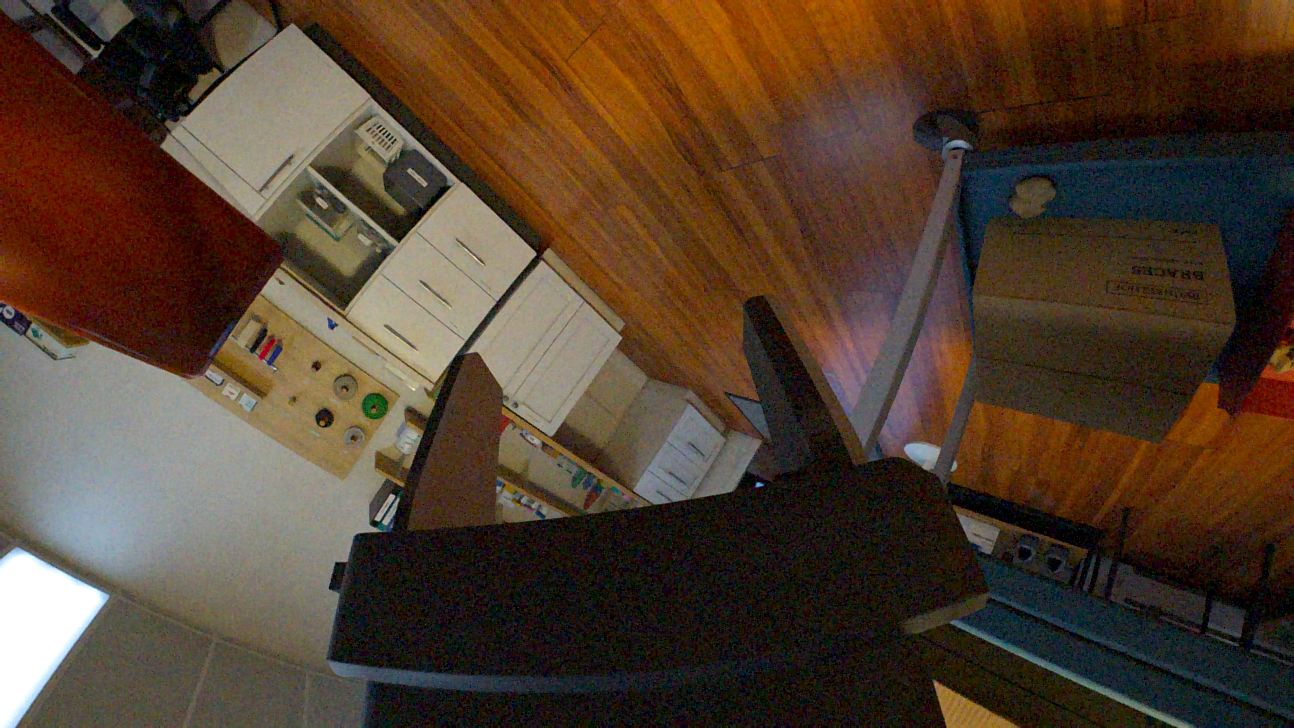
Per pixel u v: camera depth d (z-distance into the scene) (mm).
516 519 2617
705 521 52
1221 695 73
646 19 628
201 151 966
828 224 840
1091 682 122
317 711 1622
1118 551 760
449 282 1629
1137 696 102
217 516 1554
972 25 347
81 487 1103
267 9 1168
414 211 1751
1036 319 353
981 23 337
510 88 1019
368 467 2029
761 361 98
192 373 72
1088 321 303
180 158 62
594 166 1165
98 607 1042
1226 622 591
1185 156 193
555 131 1105
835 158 682
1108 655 123
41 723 512
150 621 1246
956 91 435
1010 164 345
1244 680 68
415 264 1534
